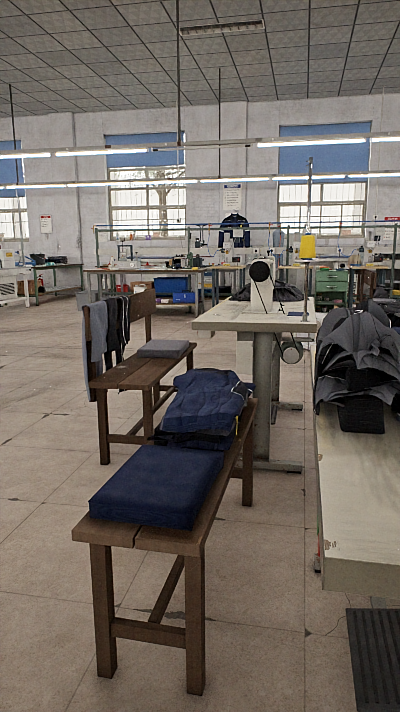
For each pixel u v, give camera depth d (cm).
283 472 244.2
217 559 176.3
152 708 119.3
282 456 263.0
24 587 162.4
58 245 1175.3
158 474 130.6
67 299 1096.6
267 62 820.1
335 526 58.8
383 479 70.6
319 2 620.9
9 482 235.7
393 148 1007.5
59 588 161.8
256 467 246.1
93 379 244.0
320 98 1013.7
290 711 118.3
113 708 119.4
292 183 1062.7
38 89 950.5
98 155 1124.4
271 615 149.3
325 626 144.8
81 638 140.9
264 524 198.4
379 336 89.8
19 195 1185.6
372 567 52.1
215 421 146.1
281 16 657.7
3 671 130.1
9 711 118.8
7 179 1182.9
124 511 115.1
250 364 245.4
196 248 824.6
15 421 319.4
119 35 712.7
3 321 766.1
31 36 714.2
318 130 1031.7
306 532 192.6
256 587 161.6
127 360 285.0
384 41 739.9
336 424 92.7
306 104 1020.9
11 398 368.9
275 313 251.5
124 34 709.5
